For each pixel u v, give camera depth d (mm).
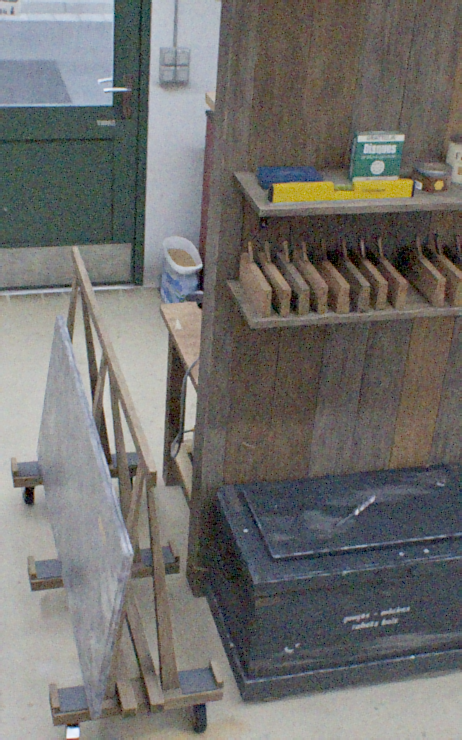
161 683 3201
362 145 2955
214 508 3604
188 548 3799
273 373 3396
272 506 3394
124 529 2888
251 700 3401
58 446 3728
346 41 2921
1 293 5646
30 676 3421
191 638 3613
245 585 3278
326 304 3083
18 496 4201
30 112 5239
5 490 4228
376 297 3055
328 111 3008
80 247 5653
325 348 3401
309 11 2854
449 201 2942
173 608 3730
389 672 3462
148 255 5749
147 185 5552
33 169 5395
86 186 5511
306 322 3010
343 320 3039
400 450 3690
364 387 3517
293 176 2938
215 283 3184
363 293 3017
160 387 4964
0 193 5412
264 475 3590
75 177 5472
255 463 3555
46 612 3670
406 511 3421
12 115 5224
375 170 3003
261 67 2896
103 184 5529
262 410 3456
